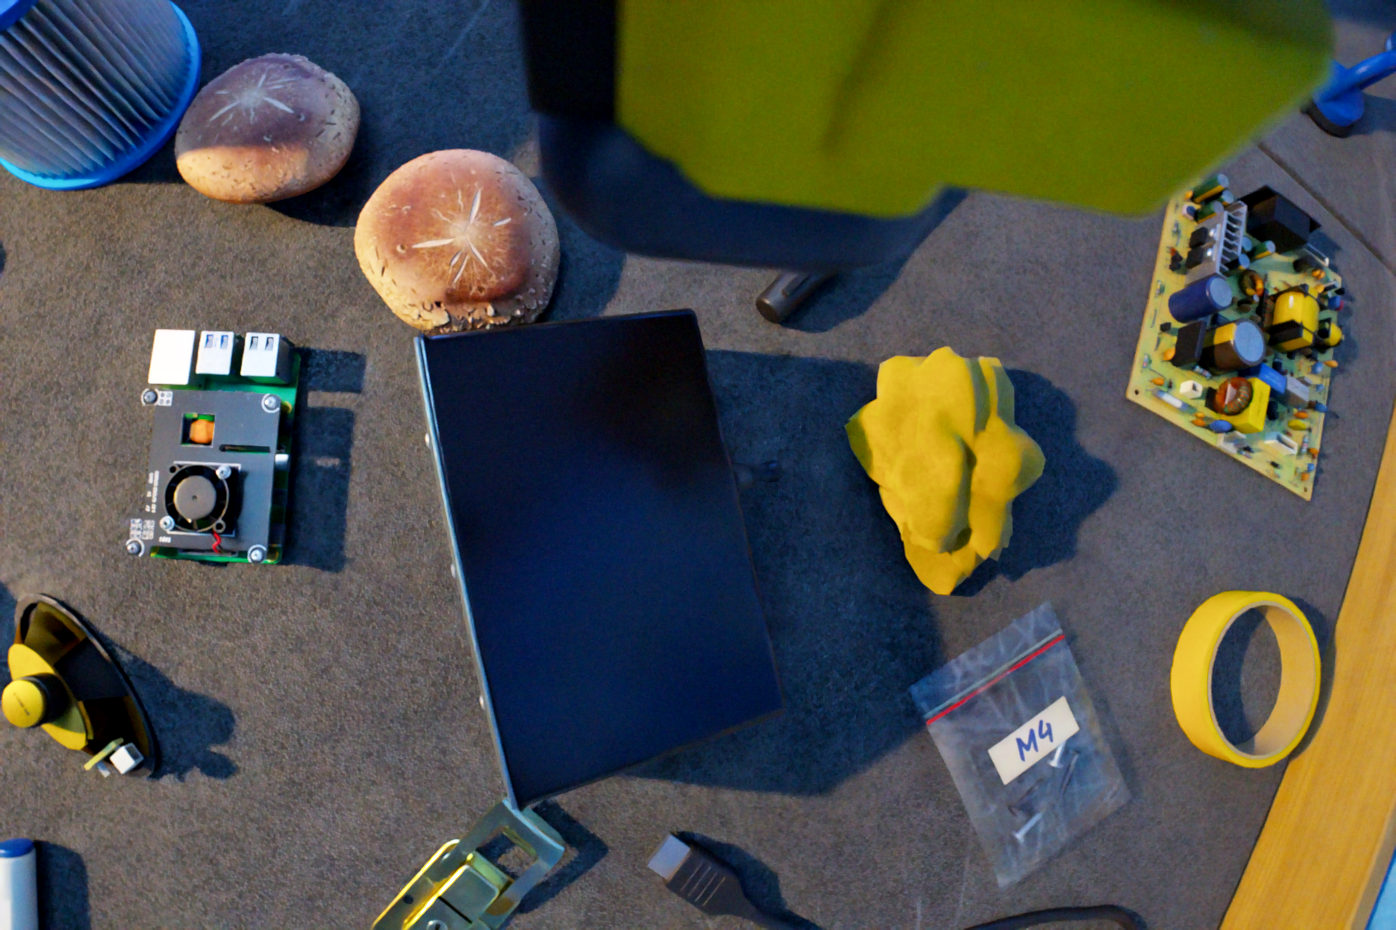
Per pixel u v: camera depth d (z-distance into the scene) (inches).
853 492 11.79
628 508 8.94
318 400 10.46
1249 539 13.20
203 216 10.43
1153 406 12.98
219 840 9.42
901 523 11.23
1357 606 13.33
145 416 9.94
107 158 10.05
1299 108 15.04
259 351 9.70
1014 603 12.08
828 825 11.06
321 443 10.39
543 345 8.87
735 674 9.11
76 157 9.43
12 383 9.58
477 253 10.07
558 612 8.42
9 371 9.58
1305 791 12.31
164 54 9.74
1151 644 12.50
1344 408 14.16
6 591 9.23
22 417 9.56
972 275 12.69
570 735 8.24
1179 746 12.38
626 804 10.56
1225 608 12.17
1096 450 12.74
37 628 8.79
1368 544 13.78
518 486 8.48
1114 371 13.02
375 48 11.24
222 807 9.49
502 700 8.03
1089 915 11.43
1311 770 12.43
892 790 11.31
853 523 11.72
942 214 12.74
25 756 8.99
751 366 11.73
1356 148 15.42
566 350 8.97
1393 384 14.61
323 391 10.49
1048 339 12.83
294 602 10.06
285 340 9.97
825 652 11.38
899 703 11.50
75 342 9.84
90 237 10.05
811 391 11.86
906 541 11.31
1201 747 12.28
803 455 11.71
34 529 9.42
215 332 9.61
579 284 11.39
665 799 10.67
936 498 10.72
